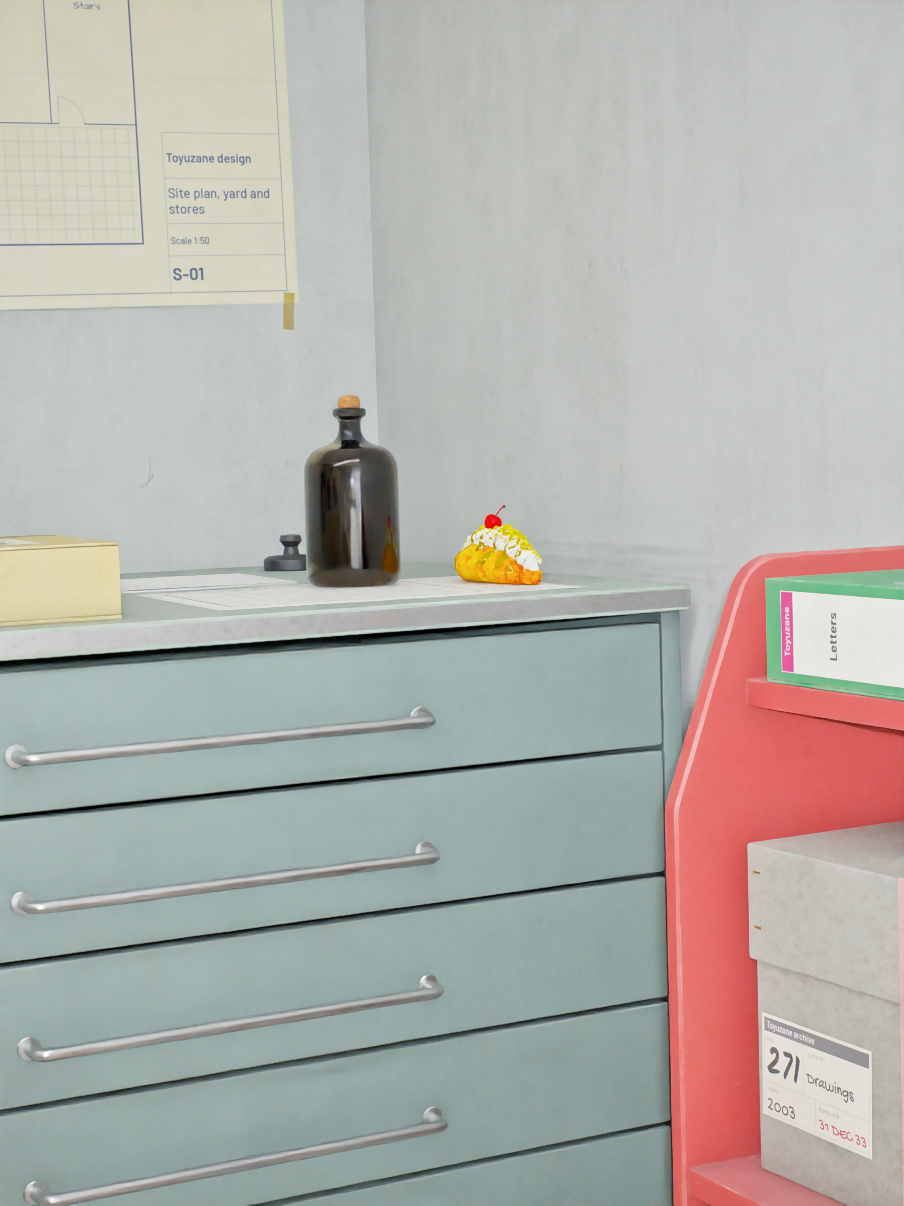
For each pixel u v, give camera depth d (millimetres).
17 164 2808
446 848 2266
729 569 2336
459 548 2875
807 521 2211
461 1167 2297
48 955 2075
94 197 2858
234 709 2149
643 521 2480
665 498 2437
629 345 2484
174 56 2900
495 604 2264
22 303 2822
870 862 1509
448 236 2851
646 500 2472
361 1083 2234
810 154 2172
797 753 1643
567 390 2609
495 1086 2307
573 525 2616
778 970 1578
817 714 1544
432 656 2247
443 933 2269
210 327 2947
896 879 1455
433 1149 2277
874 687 1487
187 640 2110
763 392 2264
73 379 2862
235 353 2965
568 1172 2354
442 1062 2276
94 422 2878
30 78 2810
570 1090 2351
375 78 3011
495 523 2489
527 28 2642
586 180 2544
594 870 2351
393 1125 2253
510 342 2724
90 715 2081
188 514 2945
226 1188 2171
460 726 2267
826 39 2139
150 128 2889
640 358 2465
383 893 2235
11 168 2805
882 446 2100
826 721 1654
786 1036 1573
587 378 2568
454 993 2279
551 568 2668
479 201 2772
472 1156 2299
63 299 2847
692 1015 1611
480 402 2801
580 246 2564
